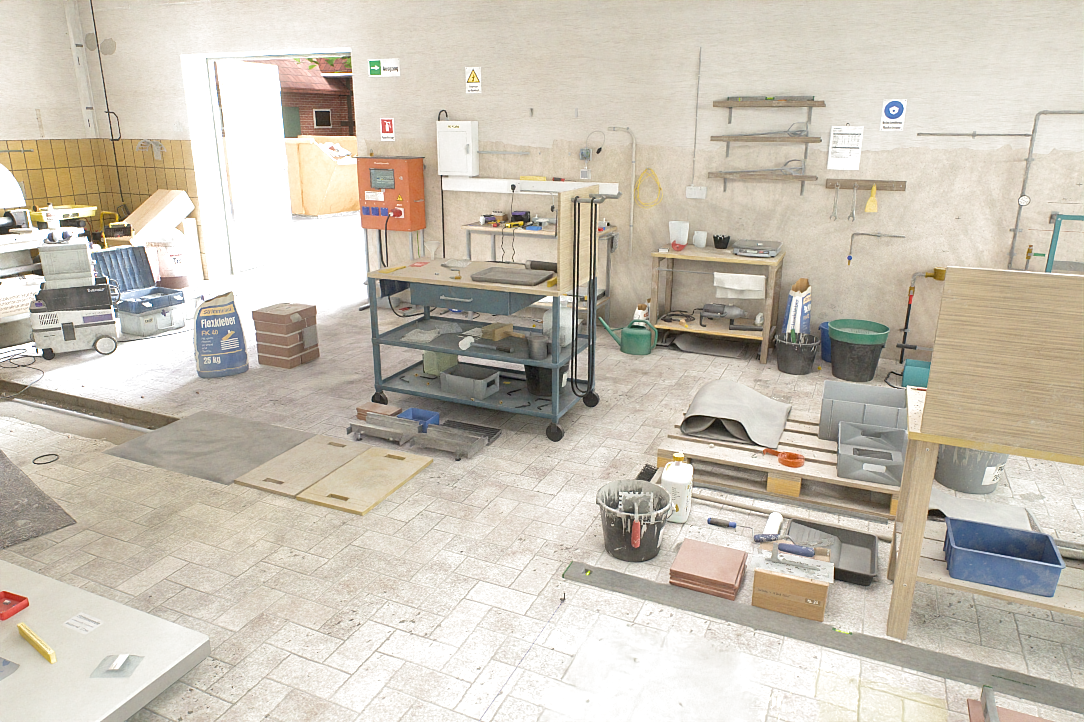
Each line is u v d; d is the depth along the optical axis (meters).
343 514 3.314
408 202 6.491
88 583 2.816
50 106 7.787
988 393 2.196
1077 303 2.046
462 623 2.599
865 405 3.618
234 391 4.809
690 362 5.415
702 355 5.577
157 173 8.031
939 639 2.526
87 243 5.331
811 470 3.420
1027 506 3.401
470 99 6.322
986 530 2.537
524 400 4.298
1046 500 3.455
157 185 8.081
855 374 4.993
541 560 2.972
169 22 7.431
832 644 2.475
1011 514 3.307
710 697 2.268
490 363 5.379
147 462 3.803
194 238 7.967
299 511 3.338
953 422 2.256
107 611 2.442
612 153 5.942
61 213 7.277
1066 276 2.040
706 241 5.822
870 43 5.020
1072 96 4.652
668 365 5.347
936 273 5.134
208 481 3.612
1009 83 4.765
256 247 8.673
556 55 5.919
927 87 4.953
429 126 6.550
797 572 2.633
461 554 3.011
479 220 6.592
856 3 4.991
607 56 5.757
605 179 6.022
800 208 5.476
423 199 6.678
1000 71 4.768
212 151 7.975
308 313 5.312
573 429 4.234
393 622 2.603
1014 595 2.351
